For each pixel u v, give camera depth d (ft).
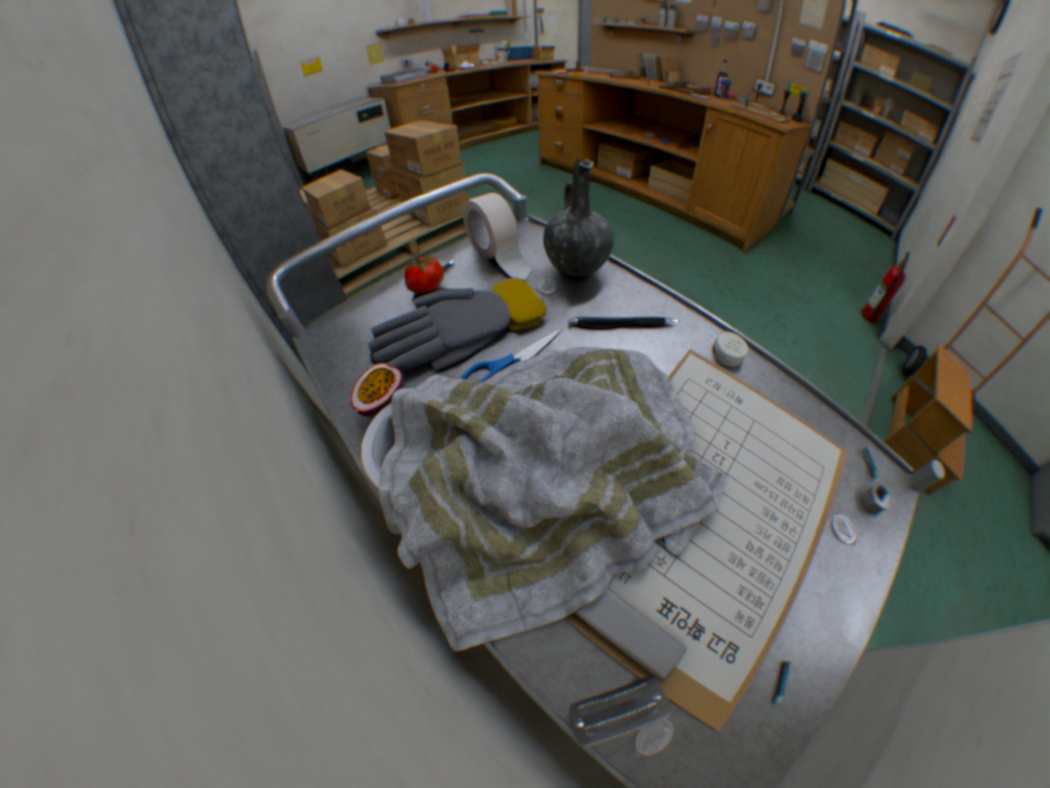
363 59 8.425
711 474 0.965
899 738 0.583
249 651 0.239
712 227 7.114
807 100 4.991
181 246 0.714
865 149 7.287
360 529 1.013
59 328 0.178
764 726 0.578
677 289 5.947
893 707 0.737
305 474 0.852
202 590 0.238
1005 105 1.632
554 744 0.831
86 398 0.197
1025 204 1.919
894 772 0.475
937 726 0.475
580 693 0.697
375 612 0.631
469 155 10.678
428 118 9.521
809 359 4.928
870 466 0.987
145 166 0.562
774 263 6.551
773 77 5.195
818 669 0.640
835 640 0.677
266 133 1.248
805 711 0.576
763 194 5.638
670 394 1.179
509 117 12.288
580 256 1.429
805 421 1.121
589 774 0.775
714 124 5.472
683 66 6.512
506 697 0.915
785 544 0.864
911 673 0.792
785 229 7.560
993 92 2.021
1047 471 2.555
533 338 1.396
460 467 0.836
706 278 6.154
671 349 1.344
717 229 7.046
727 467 1.029
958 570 2.585
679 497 0.914
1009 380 3.154
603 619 0.770
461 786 0.321
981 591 2.282
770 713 0.597
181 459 0.336
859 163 8.362
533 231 1.896
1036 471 2.849
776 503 0.943
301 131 7.599
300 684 0.268
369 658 0.454
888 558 0.783
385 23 7.667
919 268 4.365
